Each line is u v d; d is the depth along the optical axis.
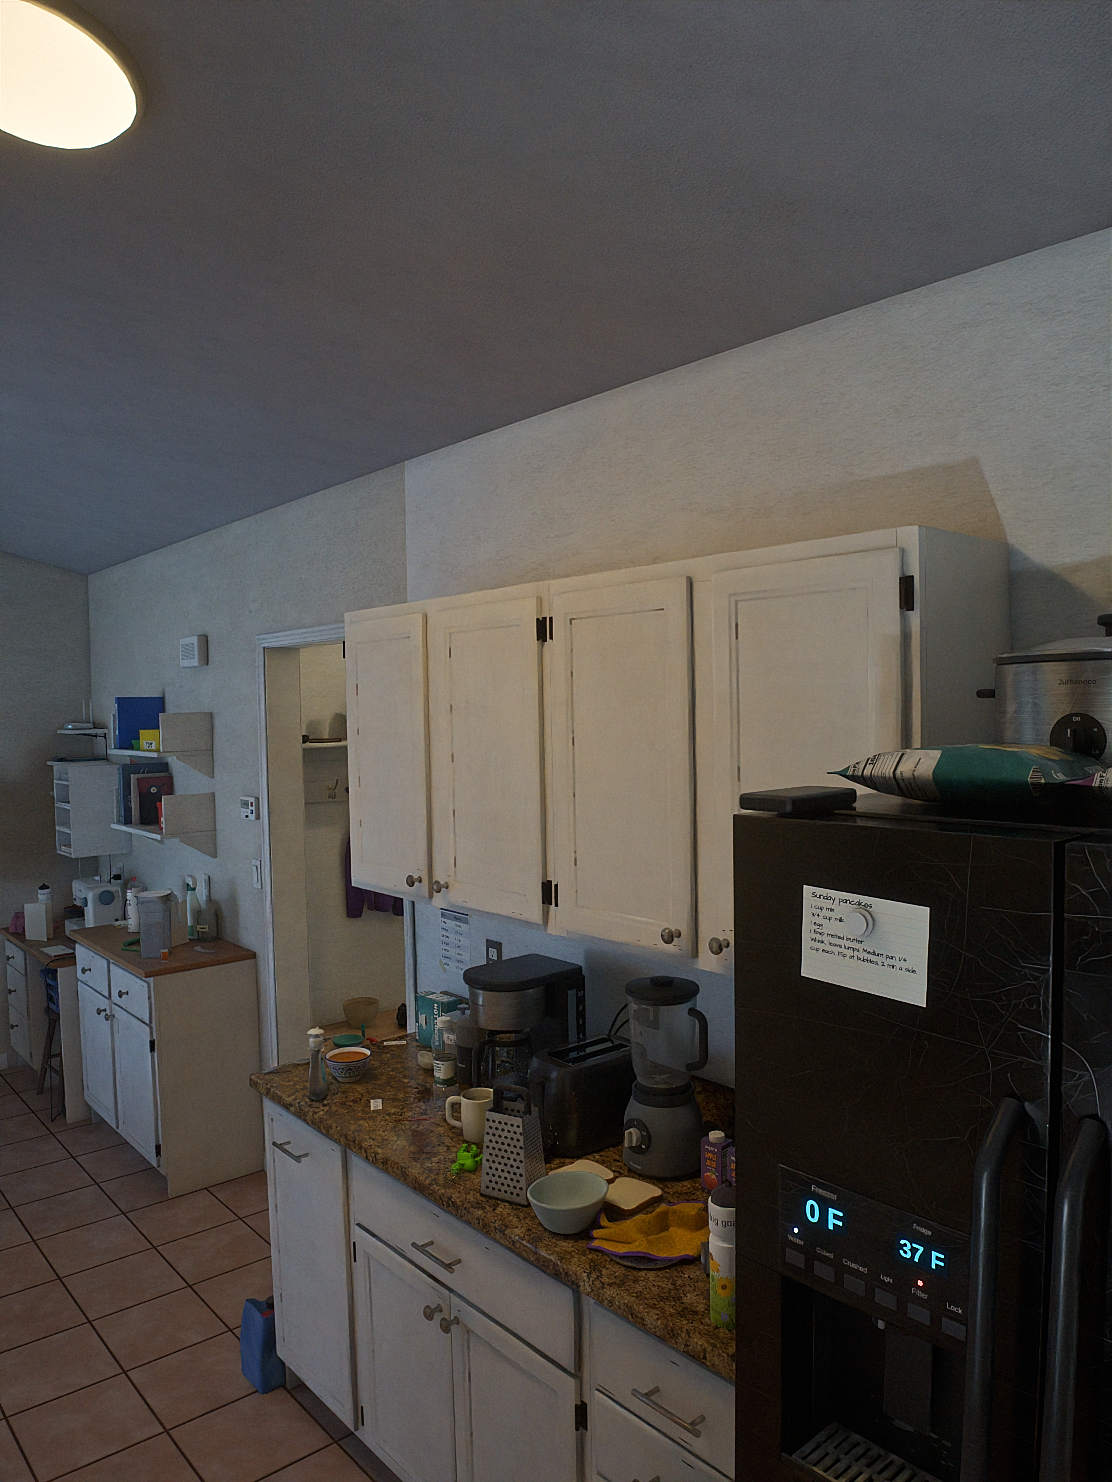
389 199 1.826
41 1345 2.920
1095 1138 0.885
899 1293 1.056
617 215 1.778
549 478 2.641
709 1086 2.283
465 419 2.762
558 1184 1.930
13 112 1.581
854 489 1.971
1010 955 0.959
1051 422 1.680
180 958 3.991
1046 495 1.693
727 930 1.834
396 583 3.203
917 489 1.871
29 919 5.007
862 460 1.955
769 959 1.175
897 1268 1.057
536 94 1.509
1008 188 1.545
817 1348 1.229
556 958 2.694
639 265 1.922
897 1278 1.057
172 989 3.871
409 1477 2.203
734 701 1.807
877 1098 1.073
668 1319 1.560
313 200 1.860
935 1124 1.023
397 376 2.558
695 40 1.359
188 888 4.349
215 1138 3.987
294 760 4.005
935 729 1.585
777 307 1.991
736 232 1.774
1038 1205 0.943
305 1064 2.741
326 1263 2.463
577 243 1.881
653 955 2.002
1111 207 1.543
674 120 1.521
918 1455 1.160
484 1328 1.959
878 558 1.578
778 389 2.094
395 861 2.676
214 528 4.228
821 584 1.659
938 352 1.826
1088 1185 0.907
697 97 1.466
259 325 2.385
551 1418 1.826
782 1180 1.168
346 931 4.616
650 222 1.784
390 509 3.214
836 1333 1.244
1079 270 1.630
